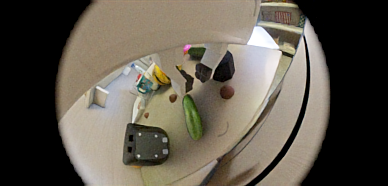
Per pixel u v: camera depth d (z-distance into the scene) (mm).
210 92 154
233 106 114
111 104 271
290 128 68
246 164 141
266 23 476
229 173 171
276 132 119
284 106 148
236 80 130
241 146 378
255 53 123
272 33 574
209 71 69
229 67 113
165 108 221
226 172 197
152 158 97
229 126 103
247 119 91
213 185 154
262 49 114
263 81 95
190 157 111
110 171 74
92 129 107
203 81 79
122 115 300
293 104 93
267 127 209
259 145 169
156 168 133
